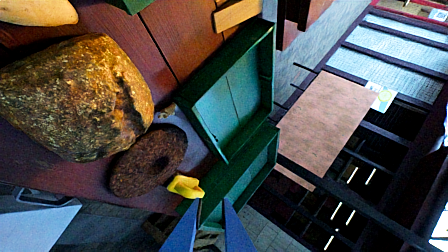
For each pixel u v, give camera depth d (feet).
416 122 13.010
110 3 0.830
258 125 2.673
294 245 10.019
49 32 0.771
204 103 1.733
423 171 9.880
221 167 2.674
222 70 1.473
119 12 0.912
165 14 1.080
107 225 6.303
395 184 10.650
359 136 17.463
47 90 0.683
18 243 1.365
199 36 1.337
